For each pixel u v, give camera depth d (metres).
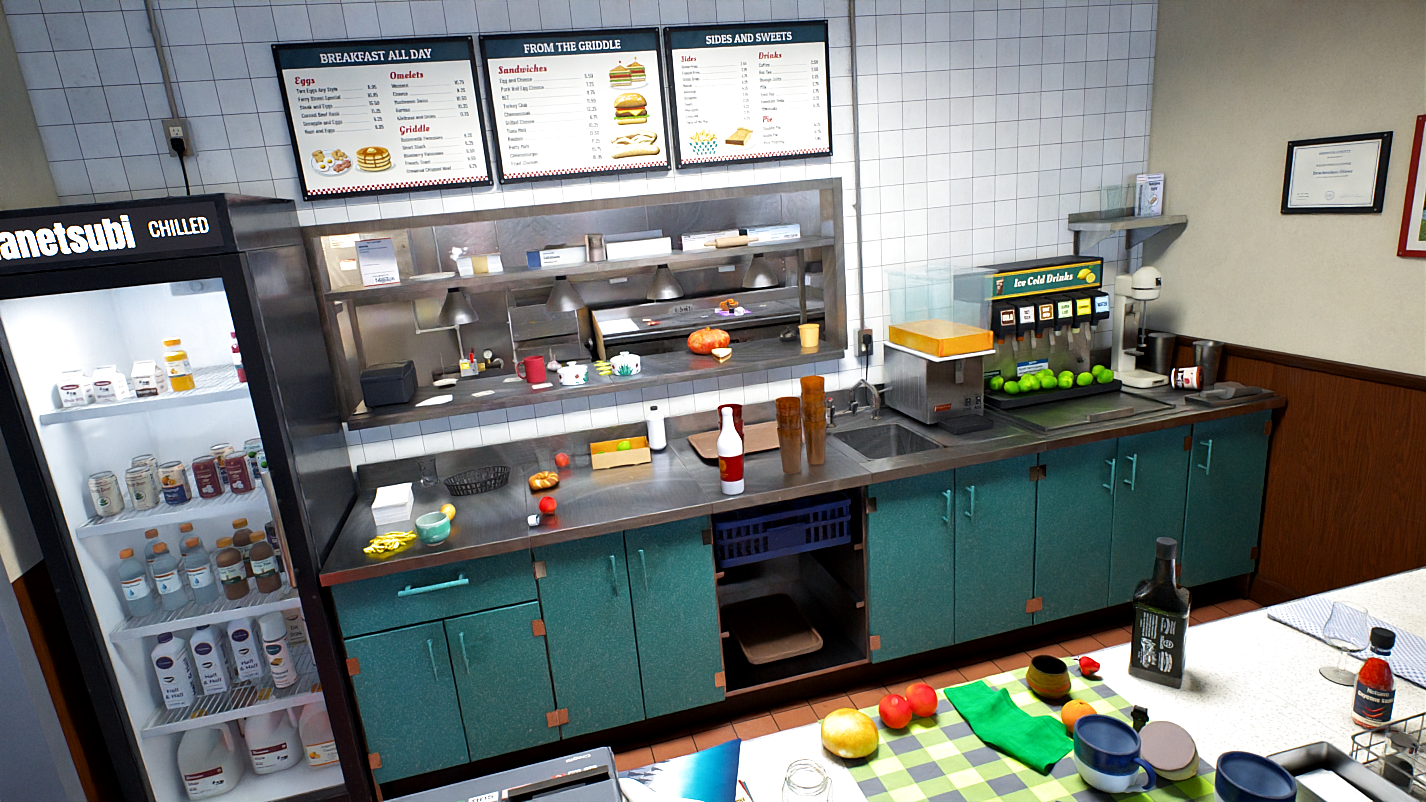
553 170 2.645
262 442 1.985
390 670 2.236
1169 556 1.296
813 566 3.086
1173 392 2.971
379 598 2.179
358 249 2.699
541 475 2.622
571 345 5.466
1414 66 2.284
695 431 2.991
